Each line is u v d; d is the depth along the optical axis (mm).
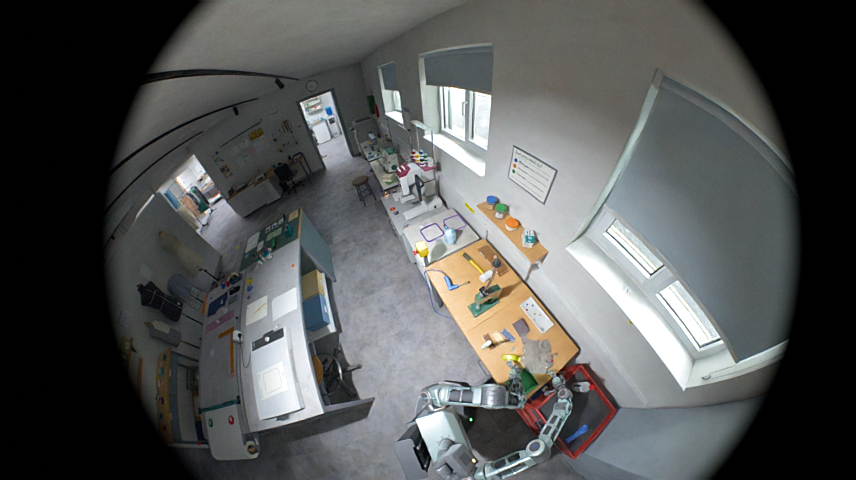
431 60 1215
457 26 742
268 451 808
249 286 1256
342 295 2223
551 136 736
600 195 669
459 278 1429
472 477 466
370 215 3167
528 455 474
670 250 462
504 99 845
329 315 1766
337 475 867
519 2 405
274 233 1745
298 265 1443
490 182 1343
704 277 335
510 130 935
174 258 1243
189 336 1139
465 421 1198
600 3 209
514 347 1092
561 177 800
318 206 3443
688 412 282
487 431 1284
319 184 4028
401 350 1827
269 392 704
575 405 812
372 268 2488
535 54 545
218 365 730
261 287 1271
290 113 3017
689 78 157
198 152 1857
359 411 1375
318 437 1109
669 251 467
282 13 246
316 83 2896
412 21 874
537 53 535
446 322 2031
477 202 1641
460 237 1760
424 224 1862
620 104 401
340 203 3446
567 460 944
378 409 1411
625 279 786
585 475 691
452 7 643
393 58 1661
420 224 1876
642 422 503
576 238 977
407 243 2103
